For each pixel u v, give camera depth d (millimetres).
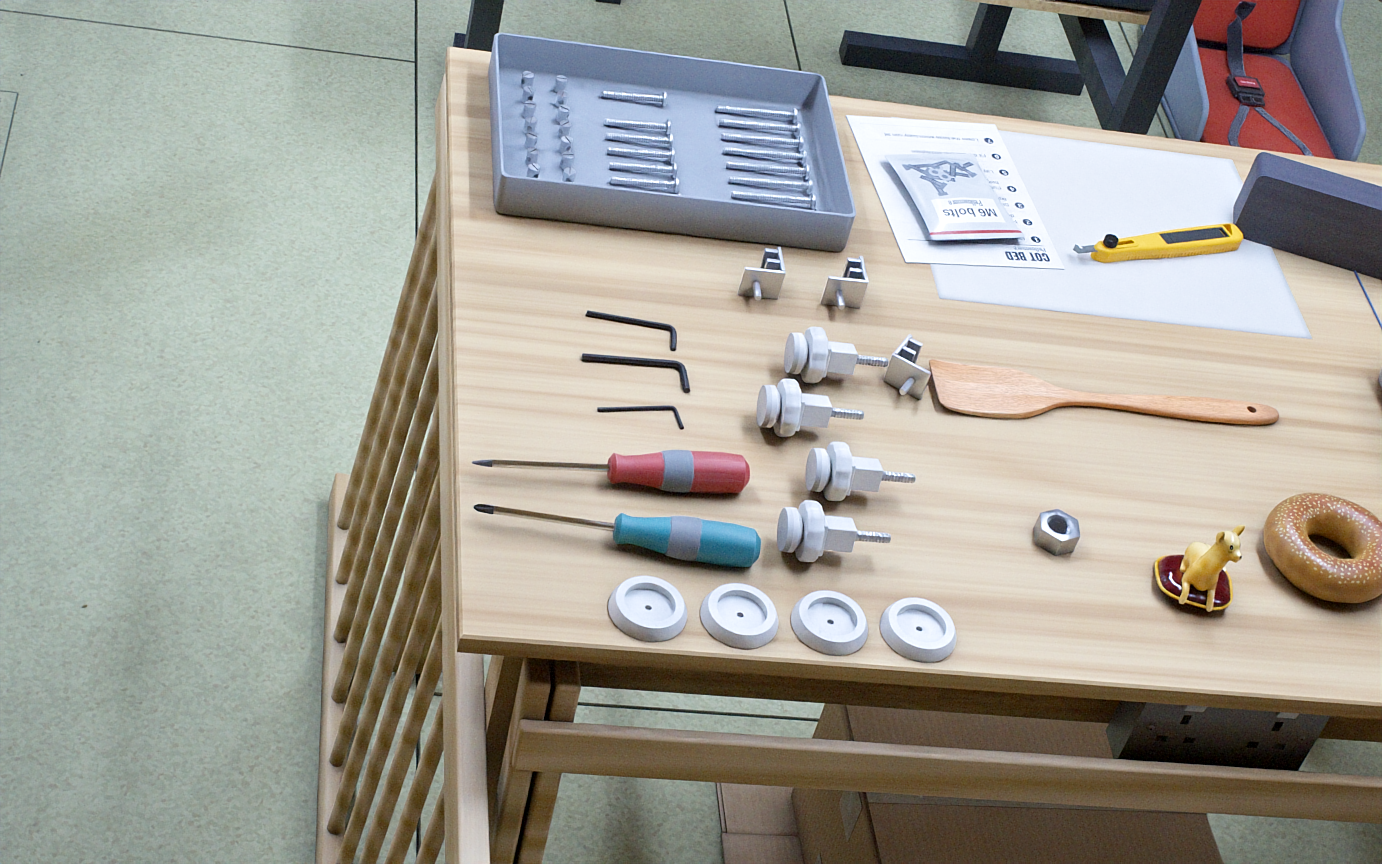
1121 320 1907
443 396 1909
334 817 2188
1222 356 1899
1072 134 2109
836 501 1665
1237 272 1996
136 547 2487
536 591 1534
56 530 2481
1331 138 3628
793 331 1803
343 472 2640
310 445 2661
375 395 2382
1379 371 1930
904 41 3547
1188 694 1598
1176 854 2189
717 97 2023
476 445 1629
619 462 1612
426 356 2130
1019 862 2140
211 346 2753
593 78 2000
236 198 2975
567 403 1683
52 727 2284
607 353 1735
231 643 2414
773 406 1680
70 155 2969
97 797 2233
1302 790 1657
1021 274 1926
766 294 1824
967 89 3558
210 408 2672
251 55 3222
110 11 3229
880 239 1921
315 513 2581
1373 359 1942
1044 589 1641
